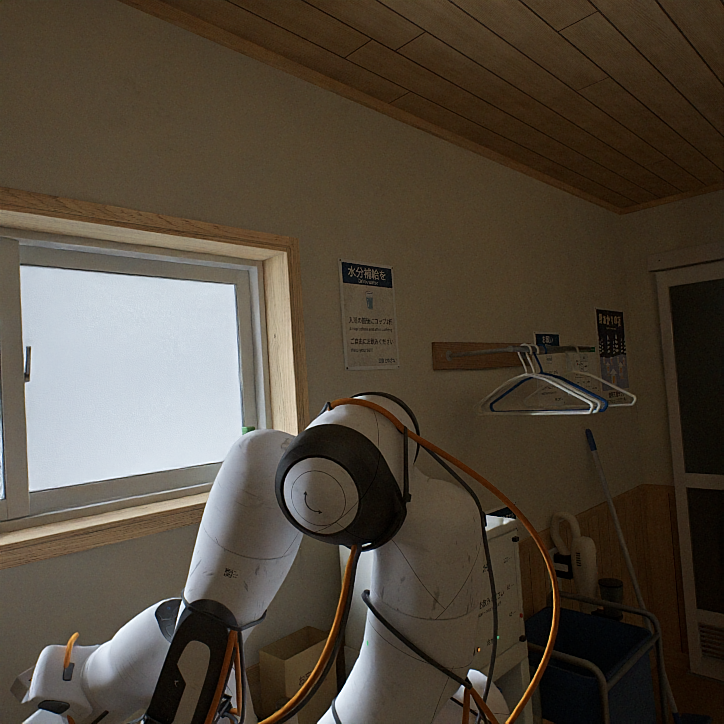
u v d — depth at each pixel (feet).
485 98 5.729
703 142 7.236
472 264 6.638
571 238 8.569
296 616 4.507
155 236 3.978
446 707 1.967
